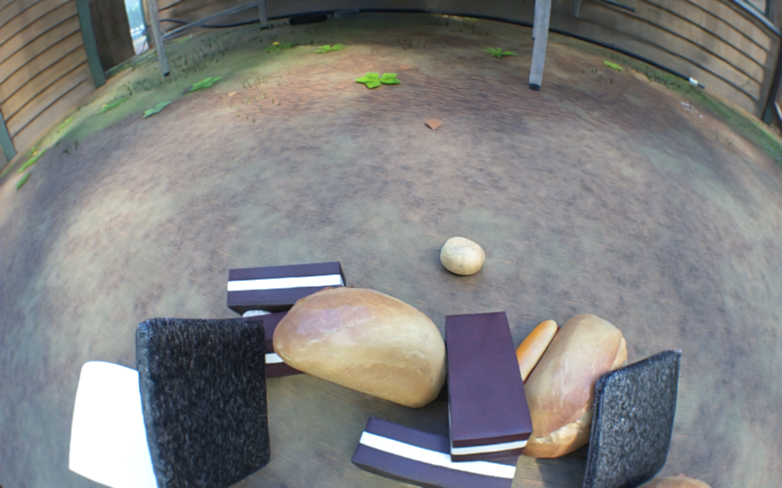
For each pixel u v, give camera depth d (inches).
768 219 18.13
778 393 7.54
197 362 7.41
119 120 35.97
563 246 16.75
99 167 26.04
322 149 23.84
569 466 9.08
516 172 21.45
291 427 10.75
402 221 18.31
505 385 8.48
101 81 64.25
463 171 21.49
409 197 19.71
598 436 7.42
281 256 16.72
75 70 53.72
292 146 24.41
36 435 7.19
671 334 12.29
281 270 13.11
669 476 6.30
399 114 27.54
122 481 4.68
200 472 6.45
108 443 5.19
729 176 23.02
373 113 27.82
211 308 14.43
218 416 7.73
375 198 19.71
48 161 31.48
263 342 10.36
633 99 34.74
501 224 18.01
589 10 59.33
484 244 17.01
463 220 18.27
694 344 11.61
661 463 7.70
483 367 9.17
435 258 16.45
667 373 8.41
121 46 89.52
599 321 10.22
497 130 25.56
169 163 24.37
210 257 16.72
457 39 49.36
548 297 14.57
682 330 12.32
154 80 49.74
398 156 22.82
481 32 55.29
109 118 38.10
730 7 35.03
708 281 14.19
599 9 57.91
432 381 9.56
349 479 9.42
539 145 24.07
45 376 9.99
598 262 15.86
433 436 8.87
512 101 30.05
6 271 15.28
